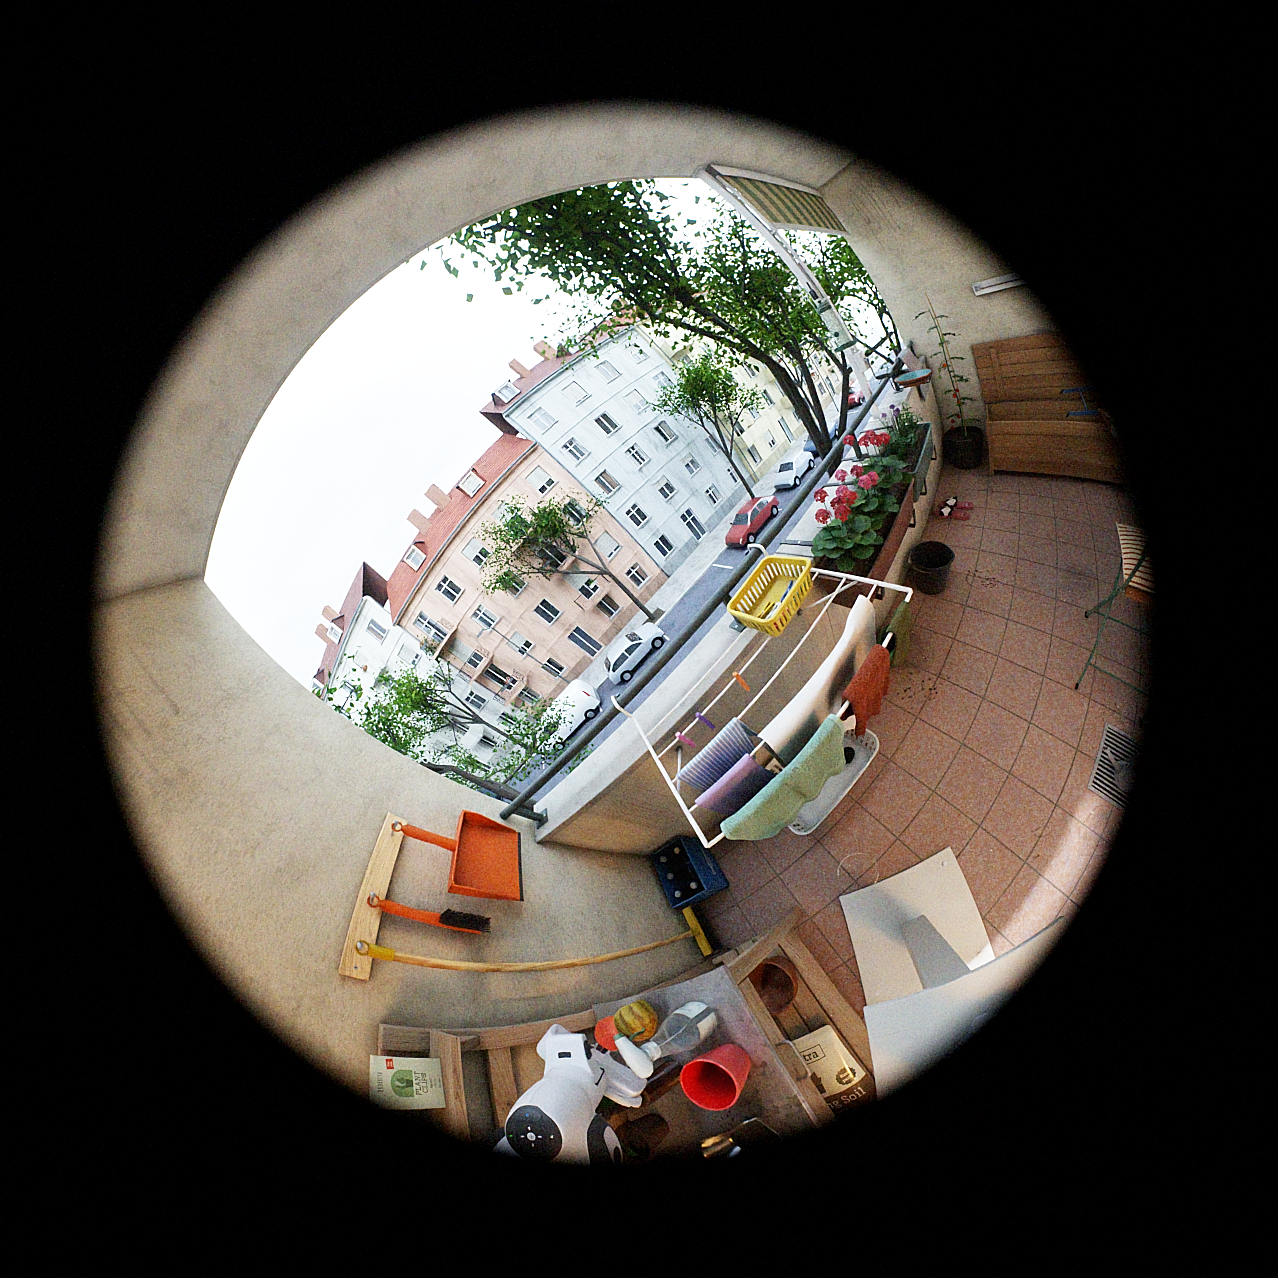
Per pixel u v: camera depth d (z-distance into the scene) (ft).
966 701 1.757
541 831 2.444
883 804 2.070
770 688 2.704
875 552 1.795
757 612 1.951
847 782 2.650
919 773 1.901
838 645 1.265
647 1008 0.650
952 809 1.281
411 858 1.262
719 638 2.545
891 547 1.768
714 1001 0.593
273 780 0.723
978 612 1.974
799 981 0.947
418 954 0.653
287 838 0.573
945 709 1.992
